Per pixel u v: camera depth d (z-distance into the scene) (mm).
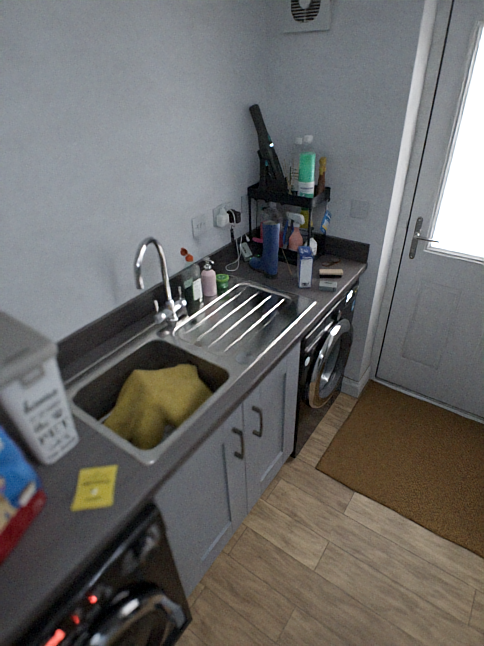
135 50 1207
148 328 1520
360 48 1504
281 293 1711
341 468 1990
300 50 1637
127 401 1233
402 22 1385
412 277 2047
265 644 1394
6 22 905
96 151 1209
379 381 2505
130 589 1003
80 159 1174
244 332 1484
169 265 1646
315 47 1597
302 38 1609
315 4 1515
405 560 1616
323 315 1621
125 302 1501
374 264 1921
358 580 1561
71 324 1333
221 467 1312
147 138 1352
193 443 1061
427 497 1838
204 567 1439
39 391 899
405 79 1468
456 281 1921
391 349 2341
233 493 1446
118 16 1126
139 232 1456
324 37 1559
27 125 1020
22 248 1113
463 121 1595
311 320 1532
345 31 1505
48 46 998
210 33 1432
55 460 1022
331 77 1619
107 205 1304
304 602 1503
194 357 1386
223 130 1660
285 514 1806
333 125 1711
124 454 1037
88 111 1146
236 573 1601
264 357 1354
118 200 1334
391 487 1890
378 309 2194
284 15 1575
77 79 1089
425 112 1648
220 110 1607
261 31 1659
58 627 789
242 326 1524
